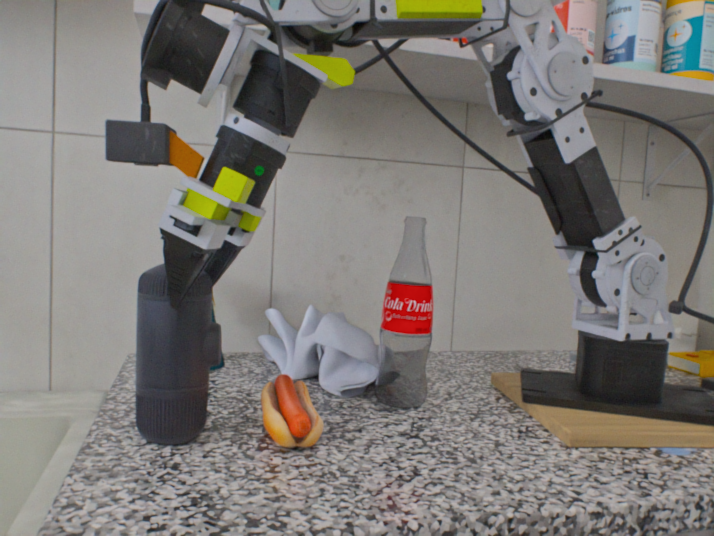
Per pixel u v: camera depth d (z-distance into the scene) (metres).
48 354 0.796
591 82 0.573
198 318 0.489
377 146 0.893
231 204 0.440
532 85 0.549
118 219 0.804
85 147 0.785
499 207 0.957
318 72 0.475
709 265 1.062
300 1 0.458
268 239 0.861
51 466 0.558
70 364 0.804
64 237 0.788
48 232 0.782
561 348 1.013
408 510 0.408
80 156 0.784
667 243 1.053
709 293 1.060
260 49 0.475
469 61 0.699
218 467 0.462
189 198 0.435
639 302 0.614
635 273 0.603
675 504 0.448
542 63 0.542
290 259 0.873
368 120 0.885
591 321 0.670
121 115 0.793
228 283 0.852
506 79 0.560
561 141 0.567
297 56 0.477
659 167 1.034
